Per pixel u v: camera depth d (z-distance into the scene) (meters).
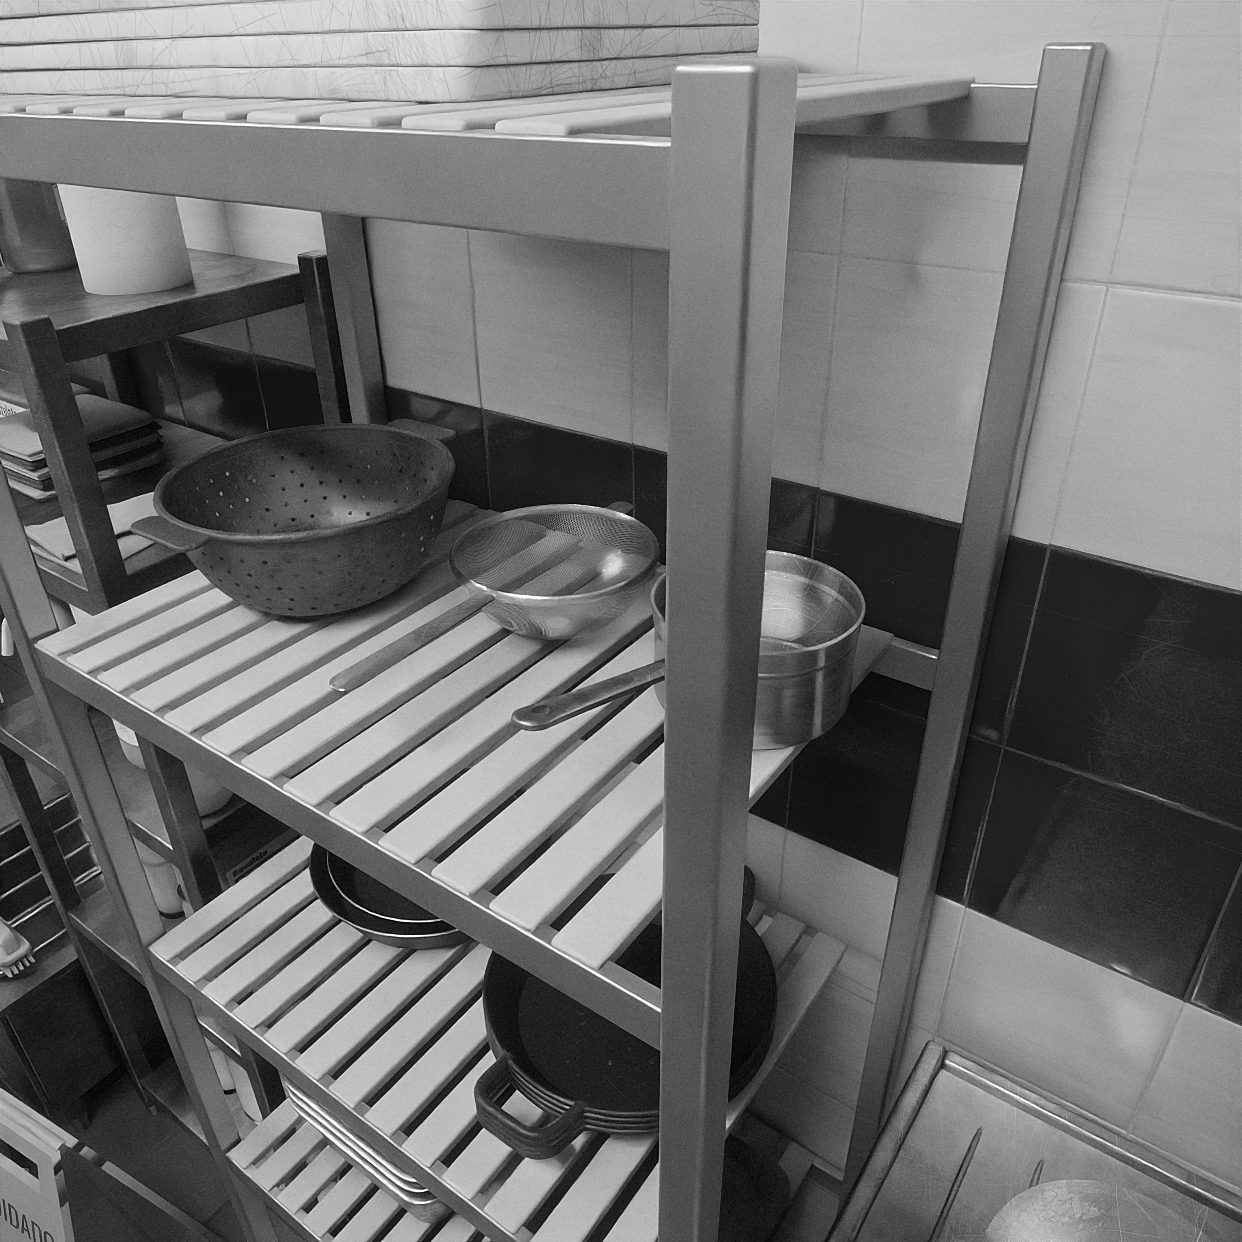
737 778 0.456
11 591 0.872
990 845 0.936
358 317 1.098
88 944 1.703
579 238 0.368
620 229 0.356
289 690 0.825
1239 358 0.652
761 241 0.332
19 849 2.105
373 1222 1.227
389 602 0.950
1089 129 0.639
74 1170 1.856
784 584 0.841
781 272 0.350
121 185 0.521
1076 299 0.695
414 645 0.736
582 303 0.947
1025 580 0.805
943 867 0.981
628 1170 0.876
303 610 0.884
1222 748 0.769
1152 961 0.886
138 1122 1.939
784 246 0.346
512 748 0.754
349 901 1.082
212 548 0.833
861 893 1.061
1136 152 0.638
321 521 1.050
